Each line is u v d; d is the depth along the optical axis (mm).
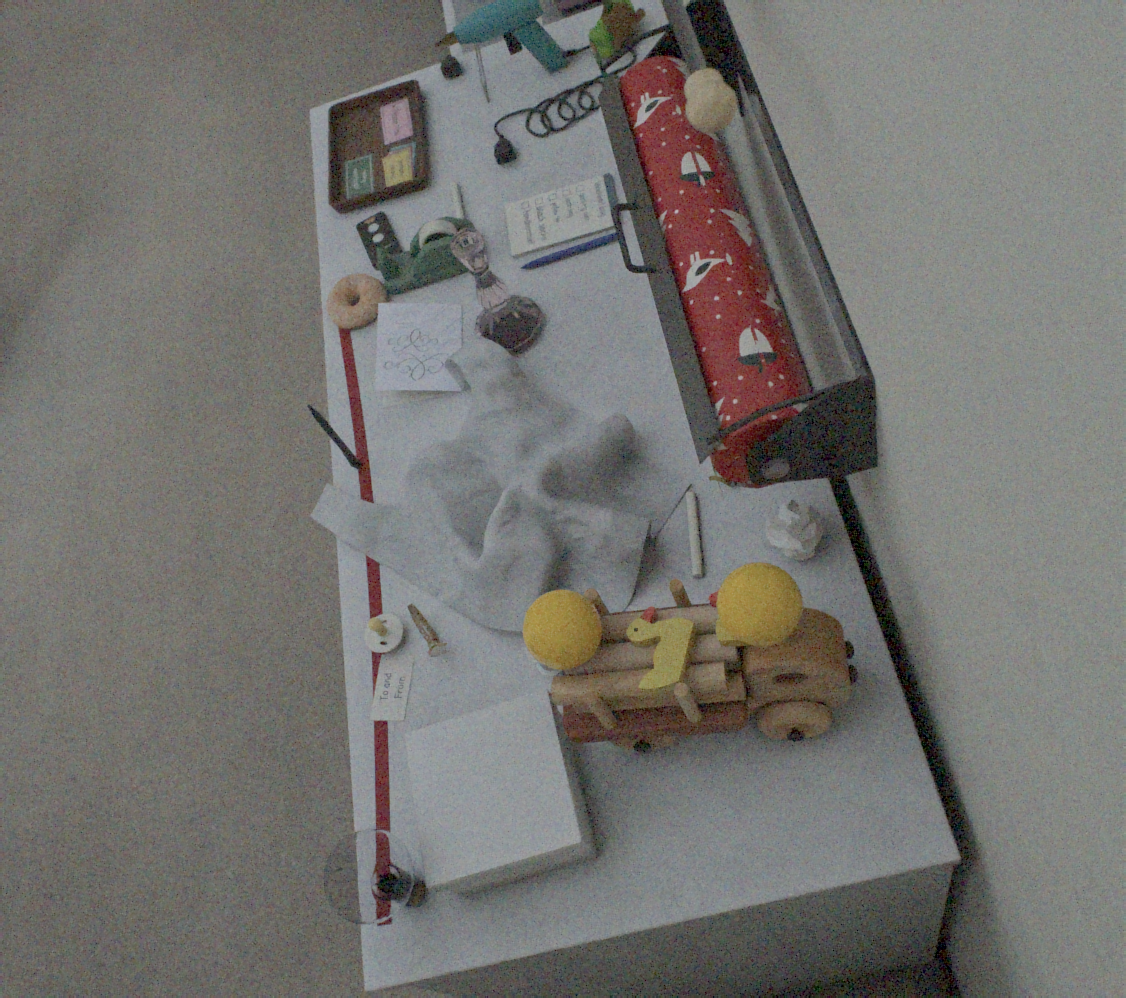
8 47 3819
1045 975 815
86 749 2333
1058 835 630
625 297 1359
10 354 3024
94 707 2380
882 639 1066
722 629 927
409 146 1594
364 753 1157
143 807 2229
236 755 2228
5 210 3357
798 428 852
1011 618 591
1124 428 353
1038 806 663
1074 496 424
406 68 3157
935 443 658
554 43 1568
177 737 2286
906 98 501
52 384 2918
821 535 1109
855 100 607
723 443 880
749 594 862
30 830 2275
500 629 1184
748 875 995
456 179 1545
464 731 1045
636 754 1077
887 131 555
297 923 2024
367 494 1320
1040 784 639
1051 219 364
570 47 1615
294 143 3131
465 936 1037
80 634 2487
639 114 1073
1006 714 680
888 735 1021
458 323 1409
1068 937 686
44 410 2878
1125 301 324
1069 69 316
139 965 2068
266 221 3000
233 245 2990
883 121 557
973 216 450
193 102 3361
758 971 1468
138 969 2065
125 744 2313
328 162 1600
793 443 869
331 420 1393
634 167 1043
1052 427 426
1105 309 341
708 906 992
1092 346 360
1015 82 361
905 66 487
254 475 2574
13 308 3117
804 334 1186
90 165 3349
